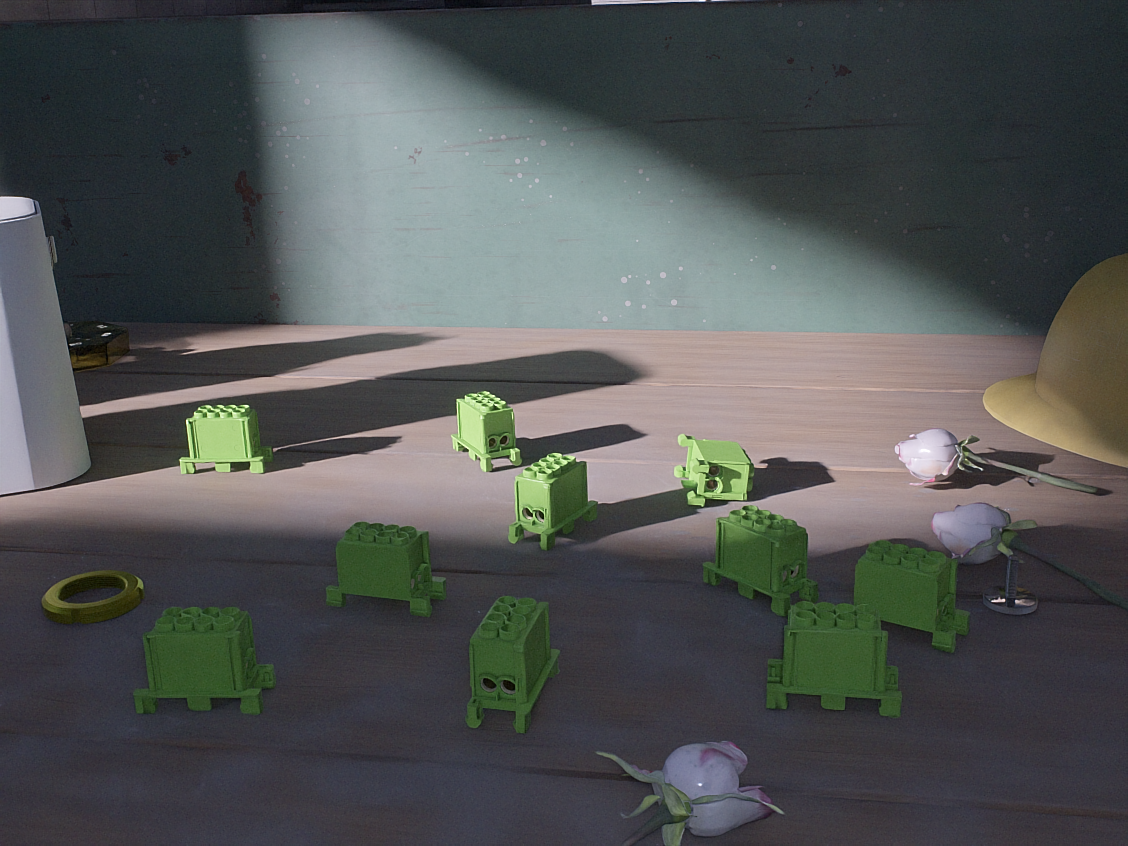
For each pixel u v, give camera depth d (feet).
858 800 1.870
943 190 4.287
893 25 4.158
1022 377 3.696
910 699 2.133
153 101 4.679
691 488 3.085
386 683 2.235
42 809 1.909
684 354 4.255
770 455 3.291
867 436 3.410
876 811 1.843
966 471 3.067
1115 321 3.174
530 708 2.056
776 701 2.101
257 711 2.145
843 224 4.379
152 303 4.928
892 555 2.318
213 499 3.109
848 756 1.979
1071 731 2.027
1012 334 4.391
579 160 4.471
